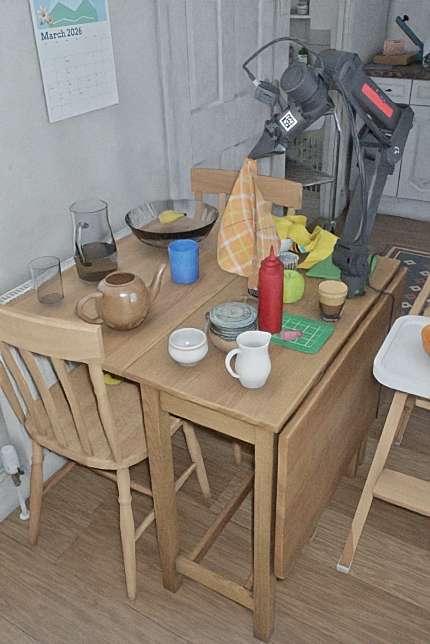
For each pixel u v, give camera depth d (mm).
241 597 1479
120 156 1940
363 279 1472
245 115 2592
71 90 1678
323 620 1550
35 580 1673
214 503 1895
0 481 1805
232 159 2589
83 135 1771
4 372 1468
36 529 1747
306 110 1159
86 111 1748
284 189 1923
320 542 1758
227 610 1581
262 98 1170
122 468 1477
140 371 1242
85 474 2017
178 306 1474
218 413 1206
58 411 1605
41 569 1703
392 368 1220
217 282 1579
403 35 3912
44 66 1576
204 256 1722
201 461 1812
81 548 1761
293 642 1502
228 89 2418
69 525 1835
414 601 1589
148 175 2094
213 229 1895
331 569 1679
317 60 1168
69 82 1665
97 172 1864
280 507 1187
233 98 2469
